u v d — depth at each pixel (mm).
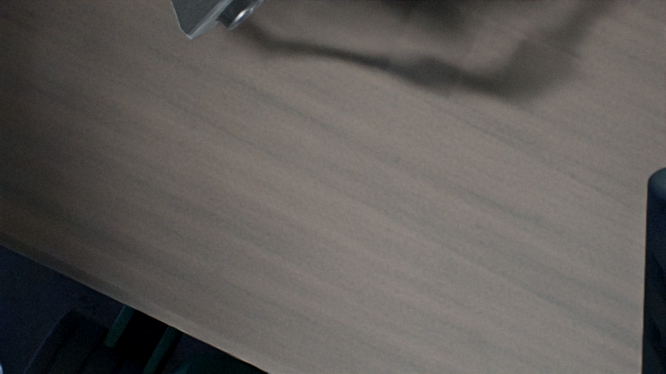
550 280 277
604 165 271
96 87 281
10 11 281
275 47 275
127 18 278
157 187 283
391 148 276
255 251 283
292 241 282
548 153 272
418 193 277
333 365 286
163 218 284
